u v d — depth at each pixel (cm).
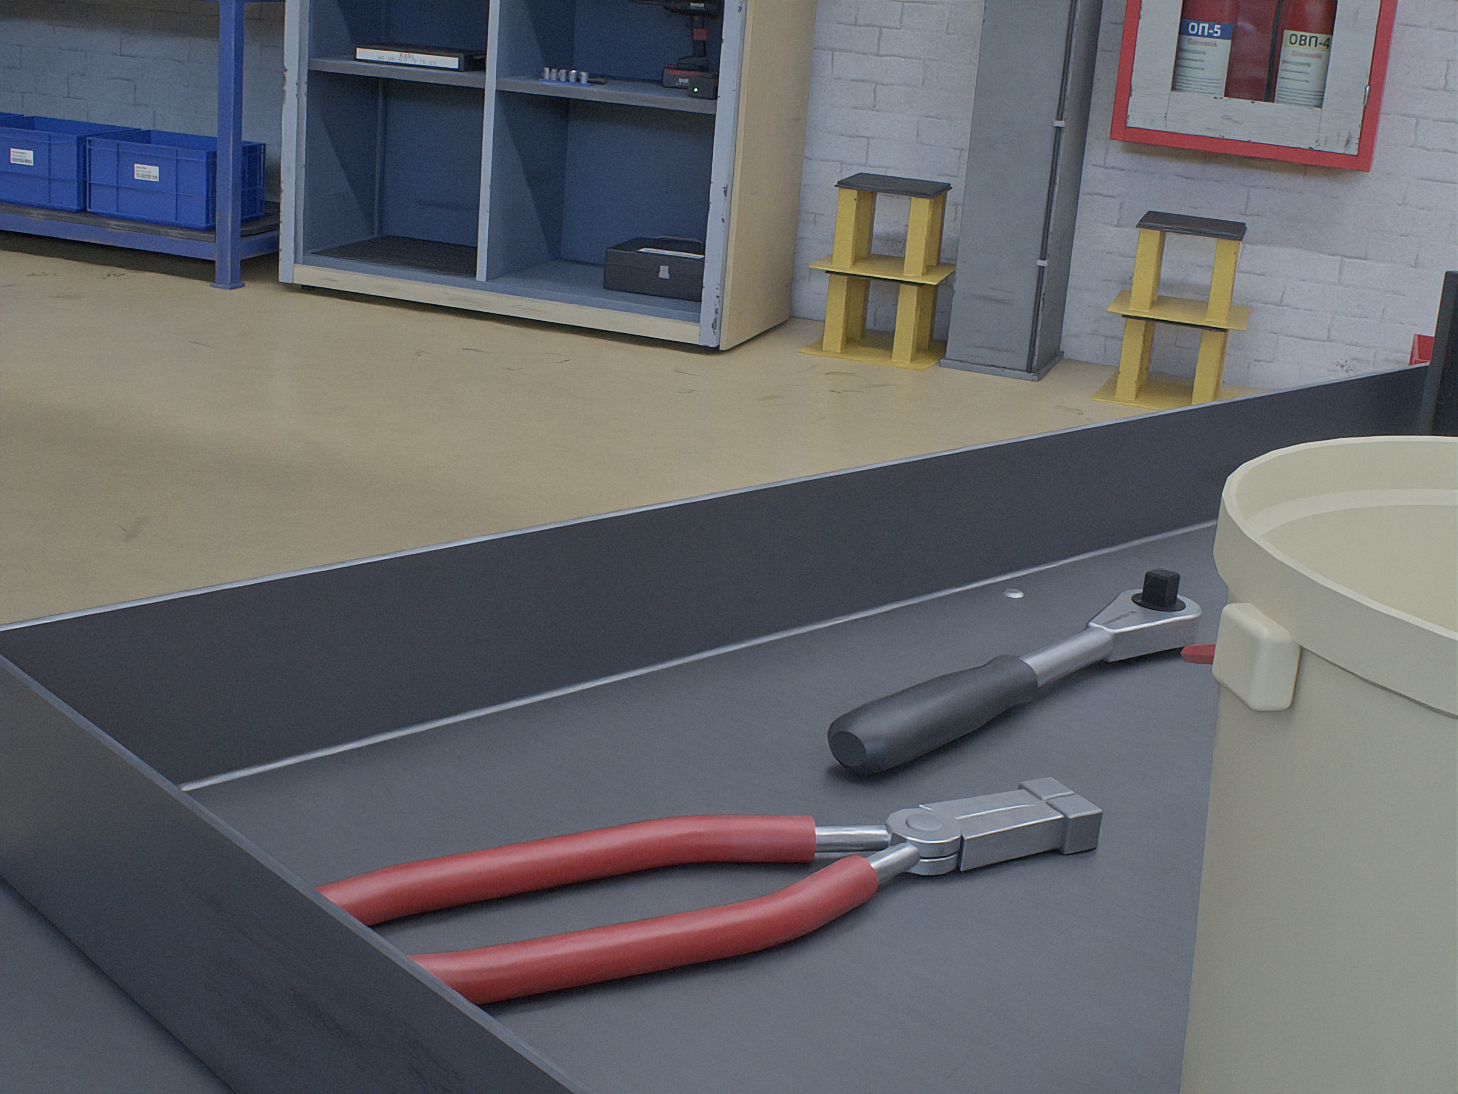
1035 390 494.9
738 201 489.5
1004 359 506.9
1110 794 57.8
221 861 39.1
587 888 49.6
